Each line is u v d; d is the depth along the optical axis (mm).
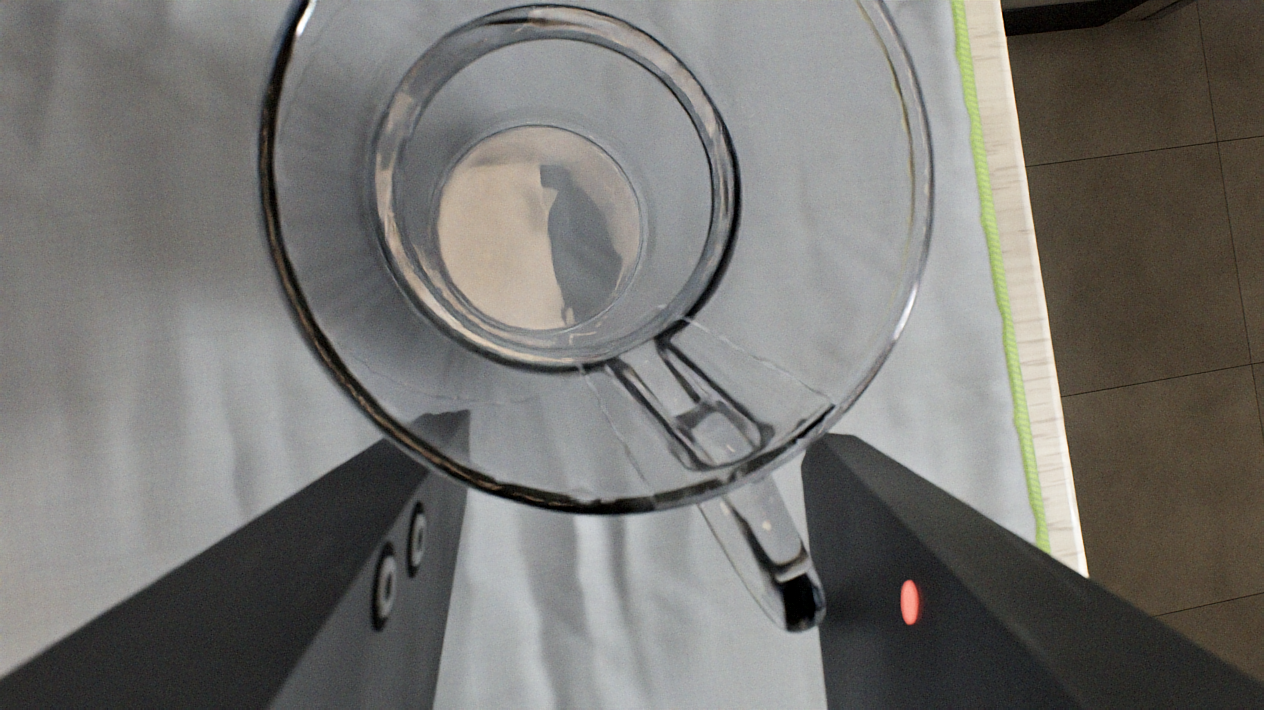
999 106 224
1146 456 1238
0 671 182
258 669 61
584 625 202
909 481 118
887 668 103
